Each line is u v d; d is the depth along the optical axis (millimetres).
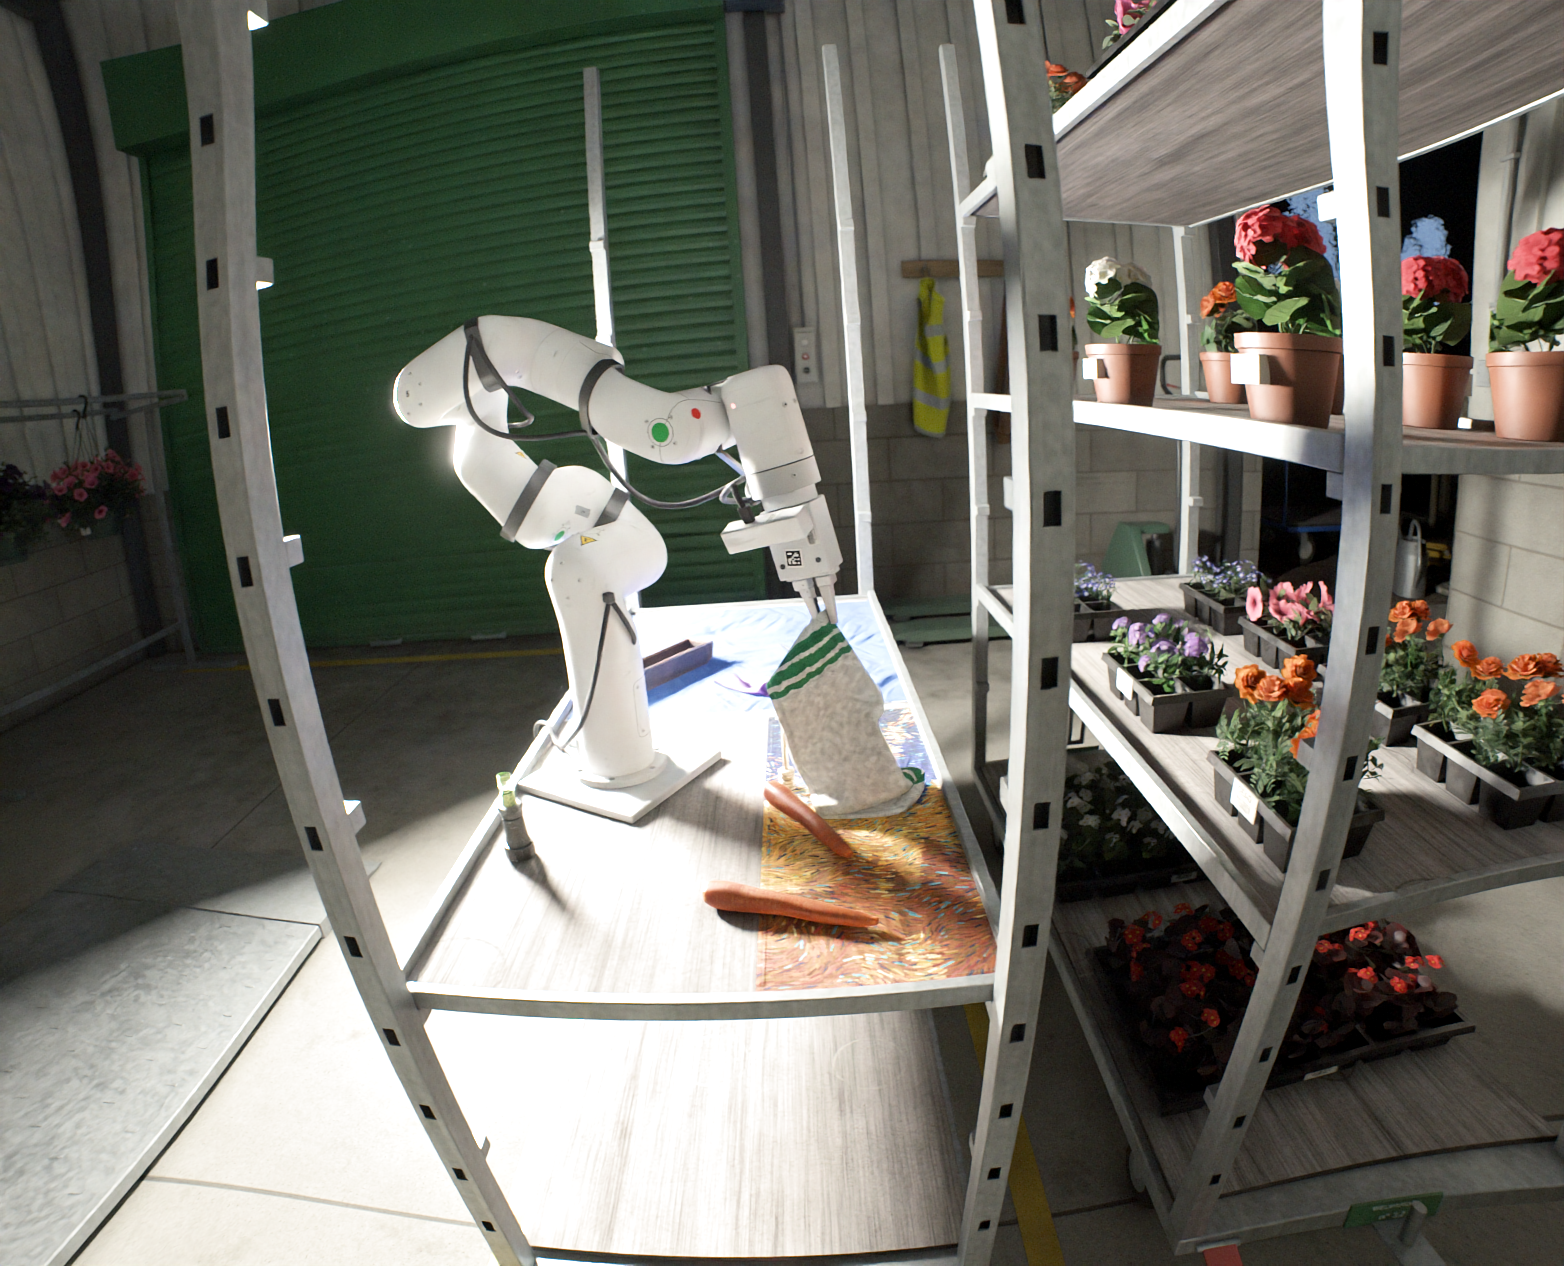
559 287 3582
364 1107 1145
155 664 3923
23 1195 887
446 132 3377
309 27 2990
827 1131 937
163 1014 1250
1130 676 1092
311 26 2989
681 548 3891
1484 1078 793
